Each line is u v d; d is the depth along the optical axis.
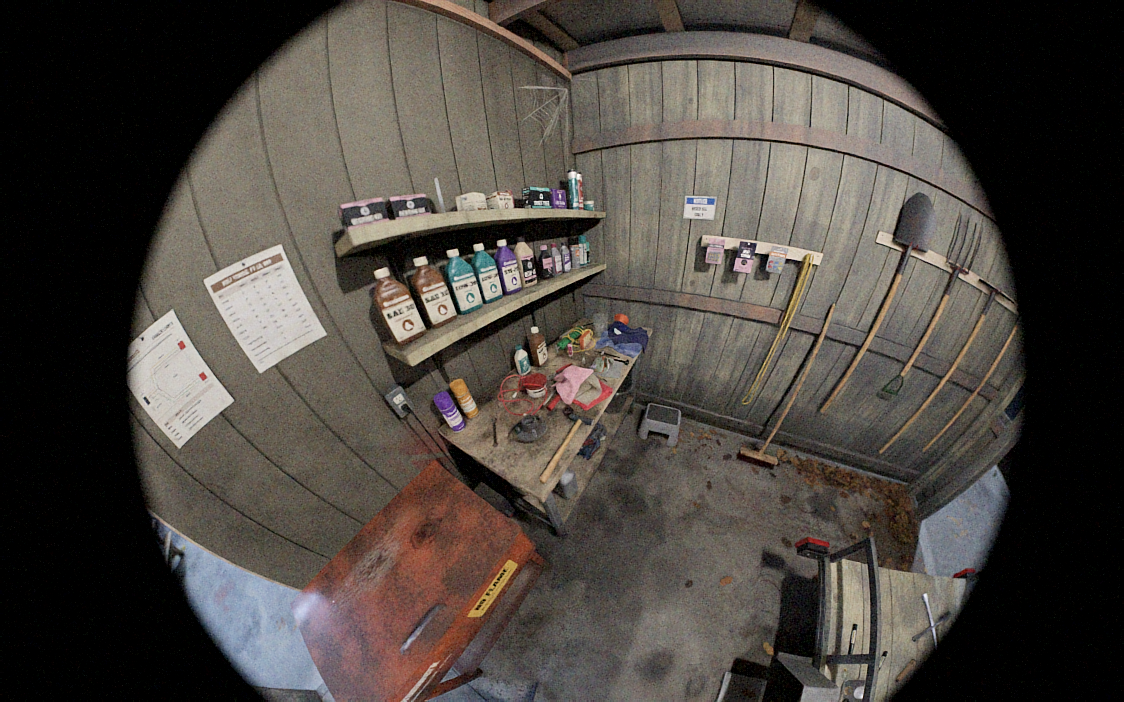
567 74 0.781
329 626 0.312
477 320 0.724
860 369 0.986
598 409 0.971
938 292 0.486
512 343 1.226
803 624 0.659
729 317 1.321
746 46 0.380
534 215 0.792
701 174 0.935
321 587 0.394
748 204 0.910
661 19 0.392
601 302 1.748
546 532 1.324
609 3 0.344
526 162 0.893
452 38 0.339
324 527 0.528
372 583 0.447
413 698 0.283
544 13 0.409
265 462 0.366
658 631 0.834
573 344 1.476
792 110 0.515
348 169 0.375
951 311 0.459
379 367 0.655
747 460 1.588
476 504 0.679
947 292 0.425
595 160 1.132
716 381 1.629
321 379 0.498
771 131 0.619
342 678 0.211
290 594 0.740
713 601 0.903
